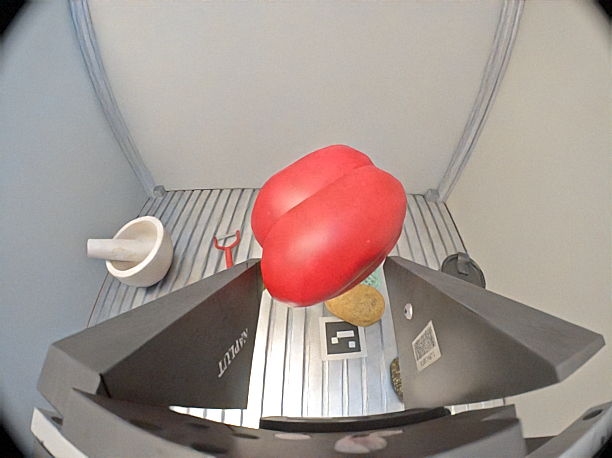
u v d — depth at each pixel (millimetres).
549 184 219
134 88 335
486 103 325
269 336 361
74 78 221
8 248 139
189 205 550
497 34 221
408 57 310
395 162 507
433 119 406
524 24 164
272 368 315
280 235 89
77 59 206
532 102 220
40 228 214
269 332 365
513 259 305
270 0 240
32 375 131
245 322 80
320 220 85
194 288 60
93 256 284
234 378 63
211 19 256
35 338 167
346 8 251
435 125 416
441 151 468
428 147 464
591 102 107
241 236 500
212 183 574
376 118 421
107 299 362
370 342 343
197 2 224
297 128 449
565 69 129
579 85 116
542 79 182
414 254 458
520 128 265
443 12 225
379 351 343
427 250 464
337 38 297
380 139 461
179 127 432
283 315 375
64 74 191
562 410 113
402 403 280
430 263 442
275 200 94
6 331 107
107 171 393
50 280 232
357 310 319
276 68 345
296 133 459
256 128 448
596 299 122
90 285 343
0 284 115
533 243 258
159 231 370
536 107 215
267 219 95
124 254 330
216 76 348
